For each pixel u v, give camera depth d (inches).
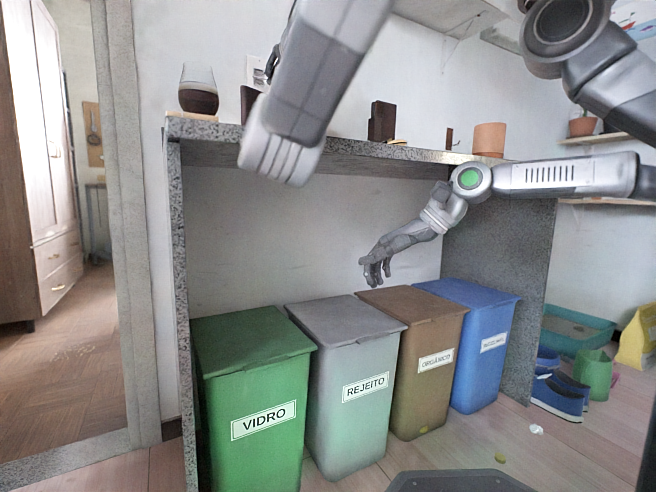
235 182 37.72
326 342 29.27
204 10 33.46
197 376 31.89
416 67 48.63
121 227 32.72
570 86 17.11
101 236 138.41
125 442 37.74
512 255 46.11
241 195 38.31
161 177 33.81
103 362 55.32
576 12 16.00
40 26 75.80
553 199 40.87
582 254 72.18
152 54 31.78
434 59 50.17
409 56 47.65
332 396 30.60
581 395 42.93
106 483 32.40
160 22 31.72
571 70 16.84
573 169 17.25
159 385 36.90
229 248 38.55
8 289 62.02
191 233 36.14
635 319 56.88
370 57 44.33
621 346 58.85
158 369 36.58
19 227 61.45
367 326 33.06
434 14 45.00
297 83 11.06
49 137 76.19
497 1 55.30
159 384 36.89
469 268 52.75
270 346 28.27
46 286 68.30
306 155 13.41
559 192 17.77
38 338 63.59
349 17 9.39
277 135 12.85
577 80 16.74
